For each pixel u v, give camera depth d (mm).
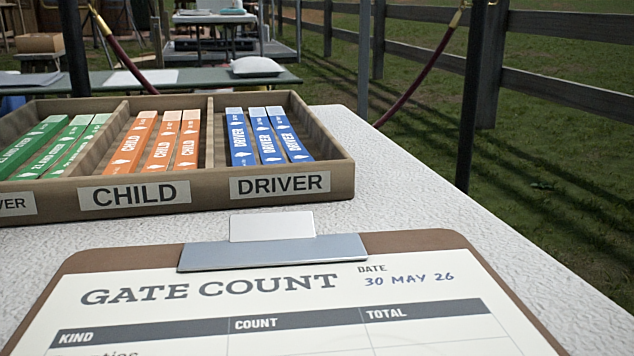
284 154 447
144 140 467
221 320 220
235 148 434
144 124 517
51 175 388
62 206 324
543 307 237
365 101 1466
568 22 2732
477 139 3241
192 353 200
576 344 212
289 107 621
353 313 225
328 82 5384
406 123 3652
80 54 1355
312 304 231
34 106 559
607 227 2005
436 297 236
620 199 2285
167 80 2880
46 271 270
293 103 594
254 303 232
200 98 597
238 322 219
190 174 333
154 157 437
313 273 257
